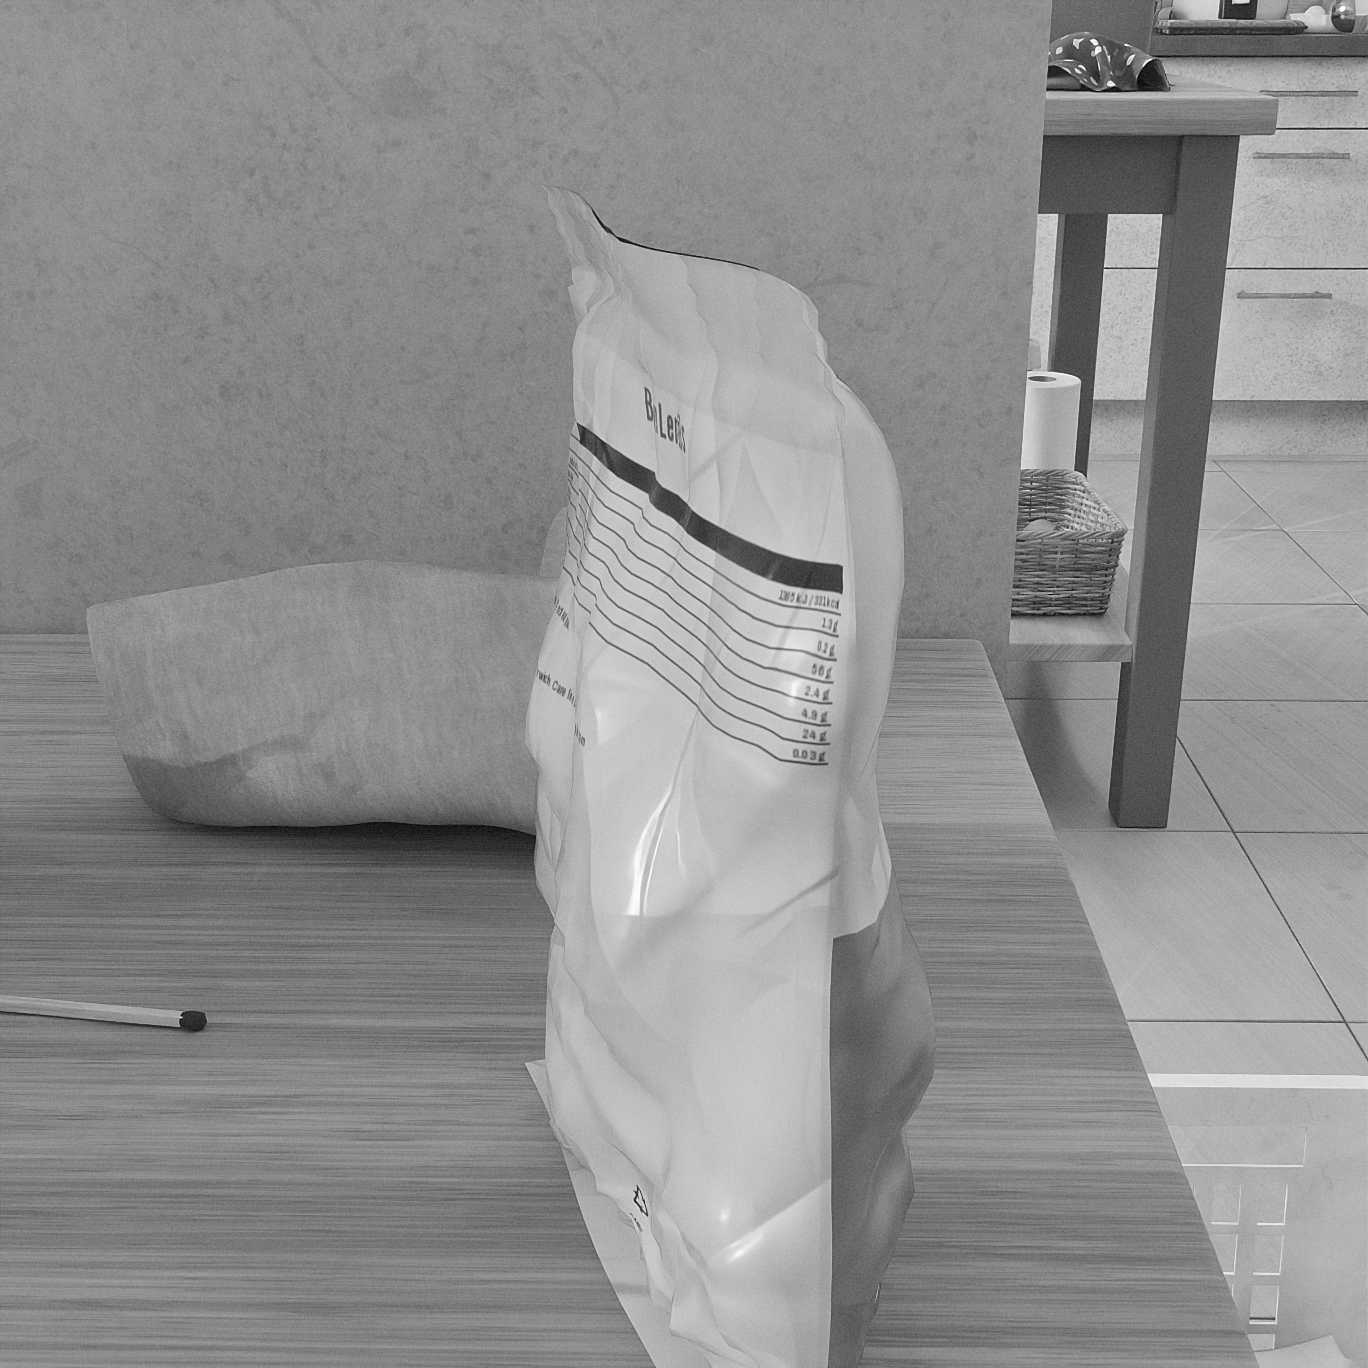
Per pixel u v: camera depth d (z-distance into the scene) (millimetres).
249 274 619
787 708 248
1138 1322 324
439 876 485
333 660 493
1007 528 648
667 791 280
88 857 495
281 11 588
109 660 492
